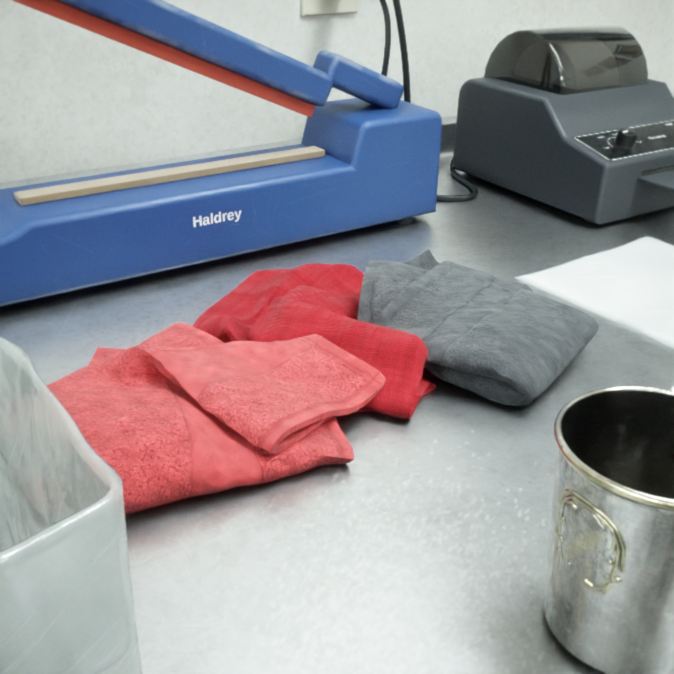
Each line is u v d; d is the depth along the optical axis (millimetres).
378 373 511
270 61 690
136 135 842
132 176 682
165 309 641
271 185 703
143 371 485
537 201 882
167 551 408
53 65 773
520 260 740
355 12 920
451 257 743
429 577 396
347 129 747
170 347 502
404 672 348
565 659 355
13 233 604
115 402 451
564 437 351
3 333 602
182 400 468
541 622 373
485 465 475
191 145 879
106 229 638
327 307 610
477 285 604
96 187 659
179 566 400
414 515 435
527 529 428
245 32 863
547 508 442
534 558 409
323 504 442
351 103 794
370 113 760
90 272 644
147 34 629
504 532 425
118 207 639
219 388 469
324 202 739
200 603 379
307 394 491
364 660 353
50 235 616
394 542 417
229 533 421
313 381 509
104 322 620
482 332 543
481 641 363
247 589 387
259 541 416
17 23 743
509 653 358
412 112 766
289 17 884
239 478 438
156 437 429
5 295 615
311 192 727
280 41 889
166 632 364
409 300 581
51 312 633
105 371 489
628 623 328
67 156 813
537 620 374
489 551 413
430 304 580
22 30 748
